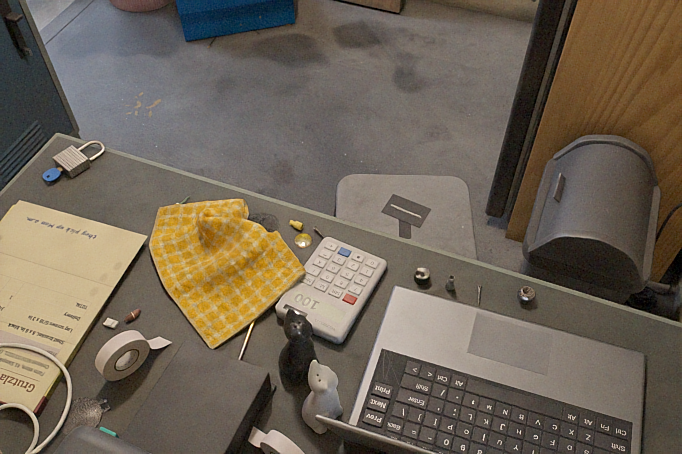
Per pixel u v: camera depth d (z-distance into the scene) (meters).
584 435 0.771
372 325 0.883
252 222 0.930
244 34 2.529
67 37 2.519
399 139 2.173
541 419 0.783
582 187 1.402
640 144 1.514
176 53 2.457
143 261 0.949
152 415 0.758
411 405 0.795
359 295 0.893
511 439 0.768
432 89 2.329
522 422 0.781
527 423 0.780
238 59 2.435
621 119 1.484
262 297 0.898
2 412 0.809
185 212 0.989
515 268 1.853
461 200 1.349
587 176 1.419
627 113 1.467
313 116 2.243
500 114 2.248
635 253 1.329
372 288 0.906
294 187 2.043
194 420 0.754
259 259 0.919
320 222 0.993
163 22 2.578
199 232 0.952
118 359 0.803
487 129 2.202
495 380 0.816
